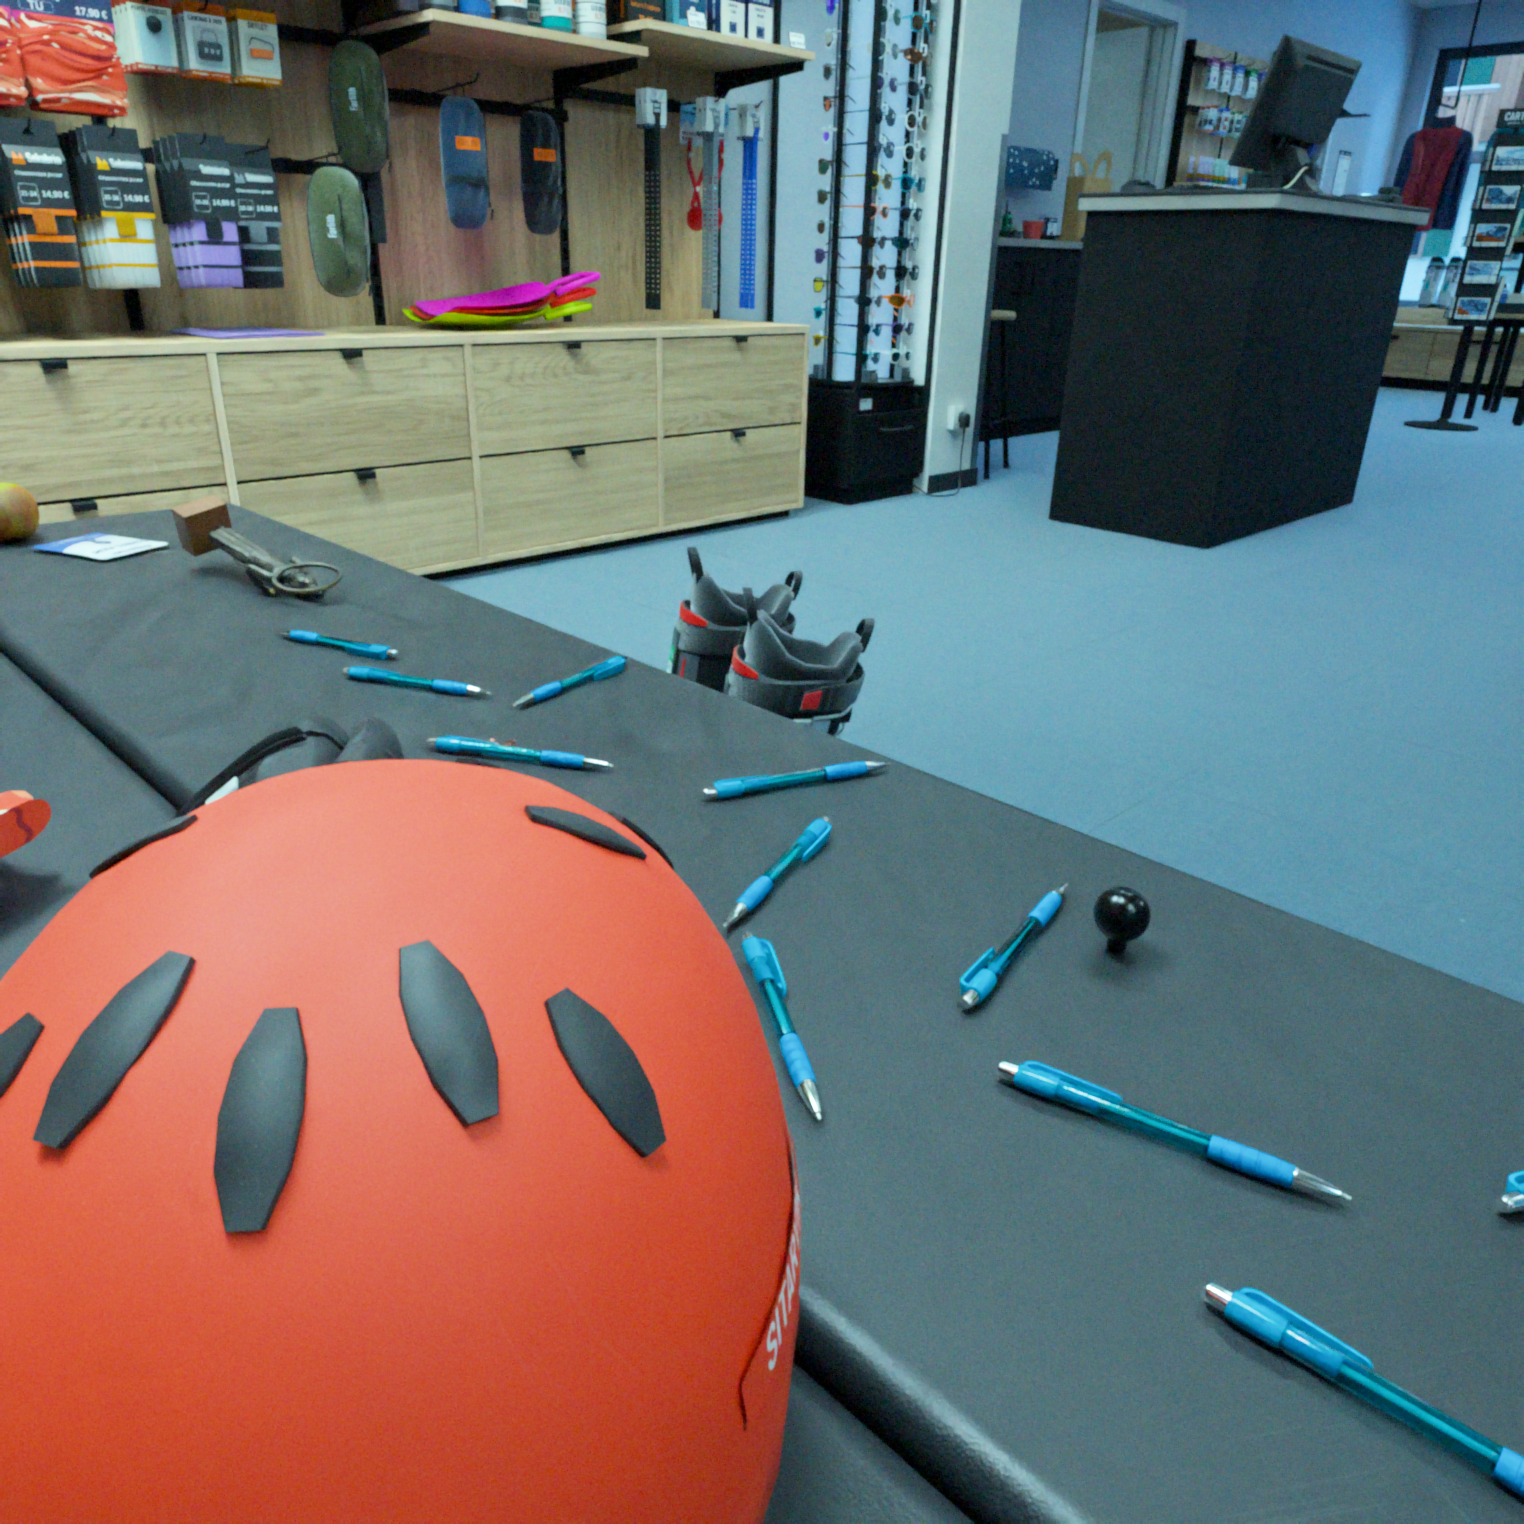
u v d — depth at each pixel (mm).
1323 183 8171
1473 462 5271
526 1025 219
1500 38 8178
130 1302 182
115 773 770
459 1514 186
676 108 3384
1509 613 2896
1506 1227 428
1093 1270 406
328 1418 180
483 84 3018
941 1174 447
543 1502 192
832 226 3732
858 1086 494
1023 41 5483
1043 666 2427
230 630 1064
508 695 923
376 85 2629
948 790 775
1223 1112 484
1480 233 6029
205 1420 178
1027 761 1957
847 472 3934
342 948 219
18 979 235
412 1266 189
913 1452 355
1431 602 2977
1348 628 2740
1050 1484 334
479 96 3021
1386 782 1910
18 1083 207
